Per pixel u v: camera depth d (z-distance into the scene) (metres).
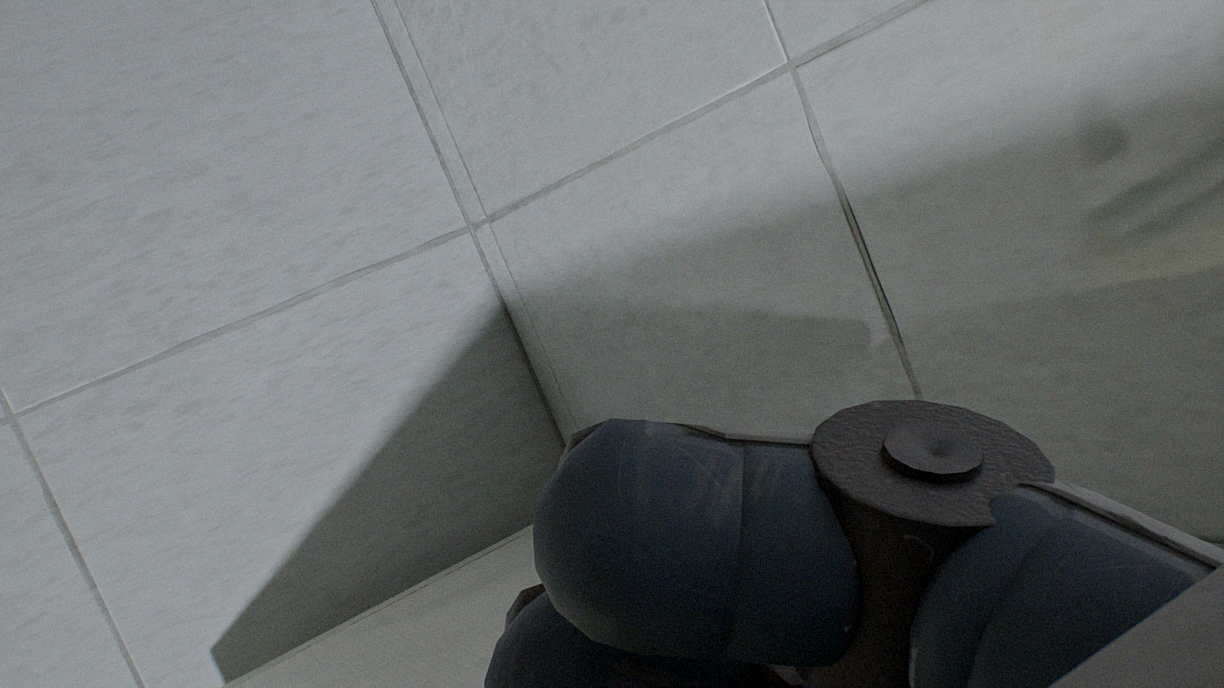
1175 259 0.404
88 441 0.844
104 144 0.854
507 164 0.835
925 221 0.500
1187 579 0.059
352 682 0.703
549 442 0.958
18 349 0.831
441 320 0.932
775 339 0.633
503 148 0.830
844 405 0.604
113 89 0.858
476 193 0.906
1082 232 0.433
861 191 0.526
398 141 0.925
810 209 0.562
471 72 0.824
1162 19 0.374
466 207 0.934
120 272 0.855
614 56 0.657
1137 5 0.379
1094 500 0.065
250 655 0.875
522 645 0.077
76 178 0.847
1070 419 0.475
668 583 0.065
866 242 0.538
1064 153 0.425
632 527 0.065
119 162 0.857
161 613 0.856
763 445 0.069
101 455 0.846
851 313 0.568
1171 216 0.399
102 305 0.850
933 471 0.065
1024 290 0.468
